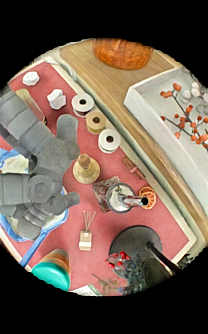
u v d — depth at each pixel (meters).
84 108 0.350
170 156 0.106
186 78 0.130
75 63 0.122
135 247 0.309
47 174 0.070
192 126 0.095
